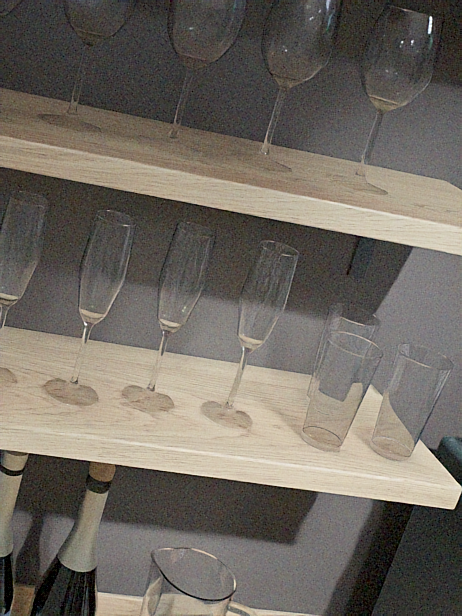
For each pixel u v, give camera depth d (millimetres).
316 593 1453
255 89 1181
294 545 1418
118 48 1142
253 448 1082
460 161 1250
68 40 1131
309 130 1208
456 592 1214
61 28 1125
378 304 1303
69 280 1231
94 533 1215
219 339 1288
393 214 984
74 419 1049
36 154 912
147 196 1208
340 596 1462
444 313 1322
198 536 1390
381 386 1347
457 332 1335
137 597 1406
